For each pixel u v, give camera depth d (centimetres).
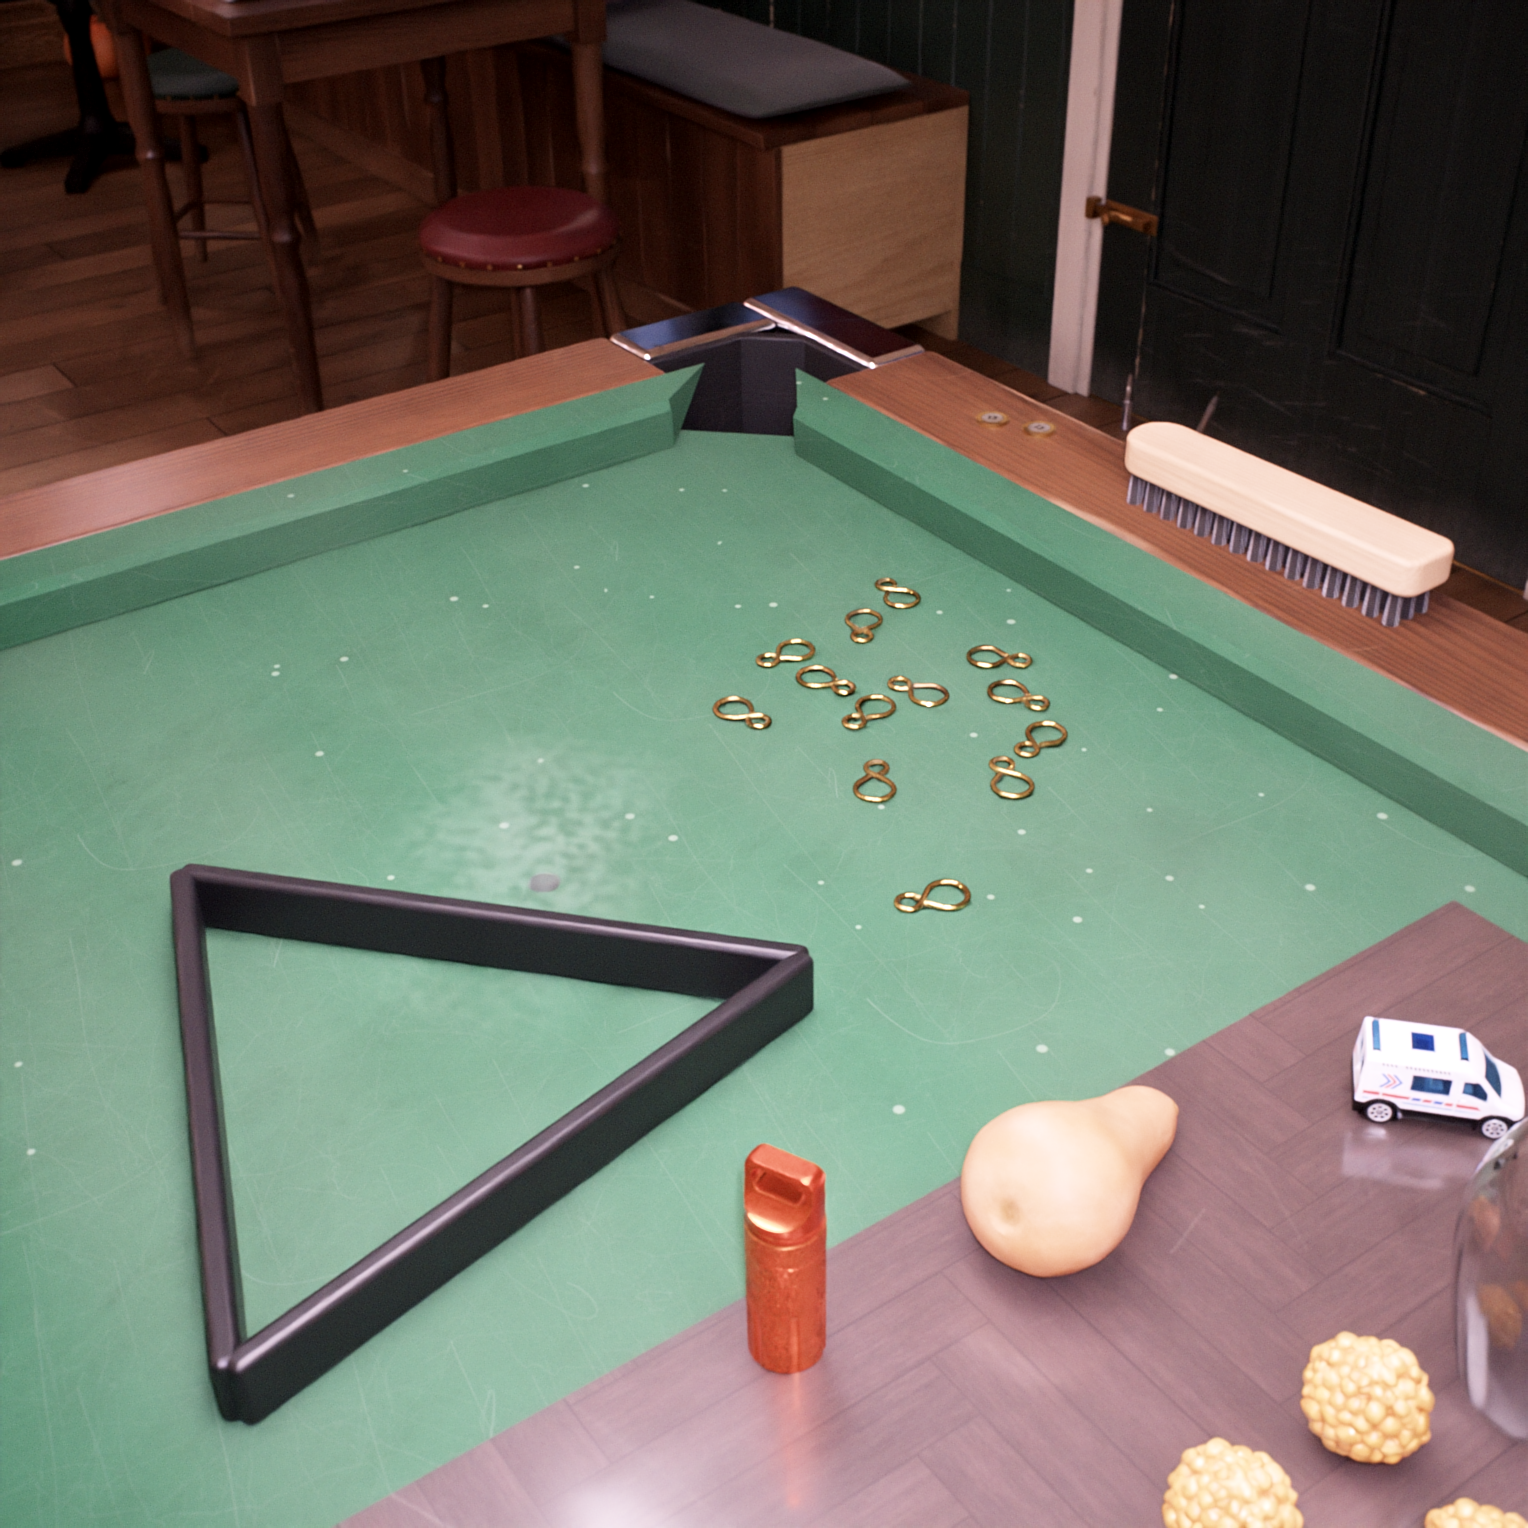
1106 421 333.5
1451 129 264.5
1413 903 95.6
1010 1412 70.7
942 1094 84.9
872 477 132.7
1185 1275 75.9
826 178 331.3
